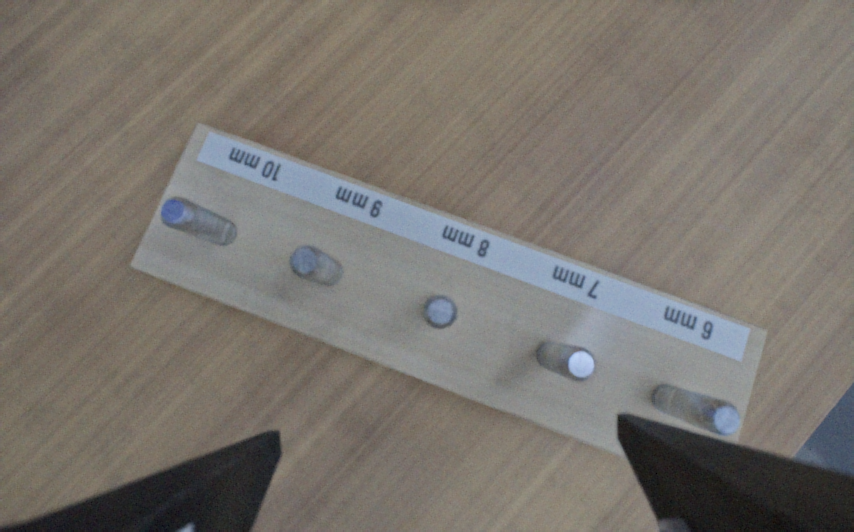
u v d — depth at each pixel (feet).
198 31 0.600
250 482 0.268
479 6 0.604
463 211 0.565
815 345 0.540
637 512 0.515
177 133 0.580
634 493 0.518
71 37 0.600
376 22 0.601
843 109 0.582
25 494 0.520
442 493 0.519
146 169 0.574
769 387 0.534
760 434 0.526
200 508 0.215
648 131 0.578
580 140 0.577
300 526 0.514
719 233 0.560
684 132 0.578
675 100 0.584
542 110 0.583
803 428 0.527
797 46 0.594
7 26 0.602
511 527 0.513
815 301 0.548
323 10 0.604
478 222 0.563
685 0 0.604
